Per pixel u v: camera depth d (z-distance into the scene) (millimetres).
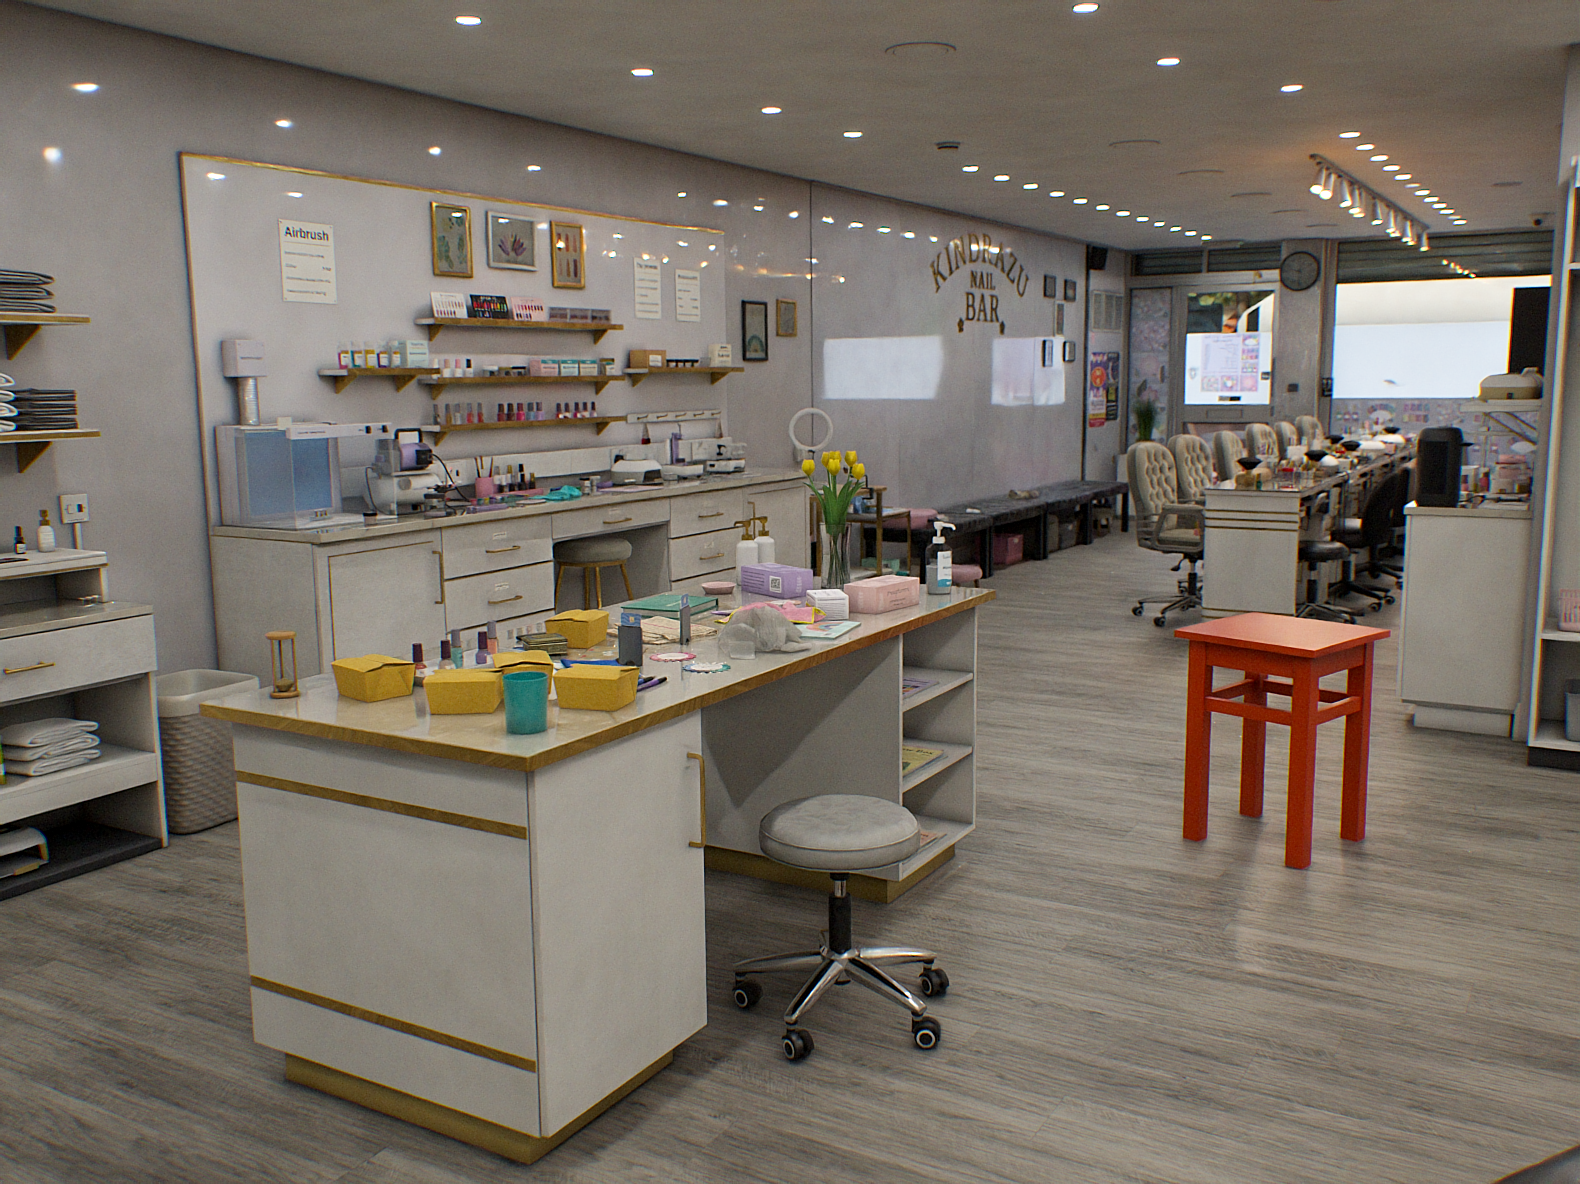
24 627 3811
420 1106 2649
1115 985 3226
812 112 5963
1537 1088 2757
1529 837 4211
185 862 4117
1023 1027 3024
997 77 5297
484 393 5864
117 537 4504
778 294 7862
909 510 8555
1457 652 5391
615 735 2499
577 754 2445
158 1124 2677
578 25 4442
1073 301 11972
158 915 3714
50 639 3878
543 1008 2415
